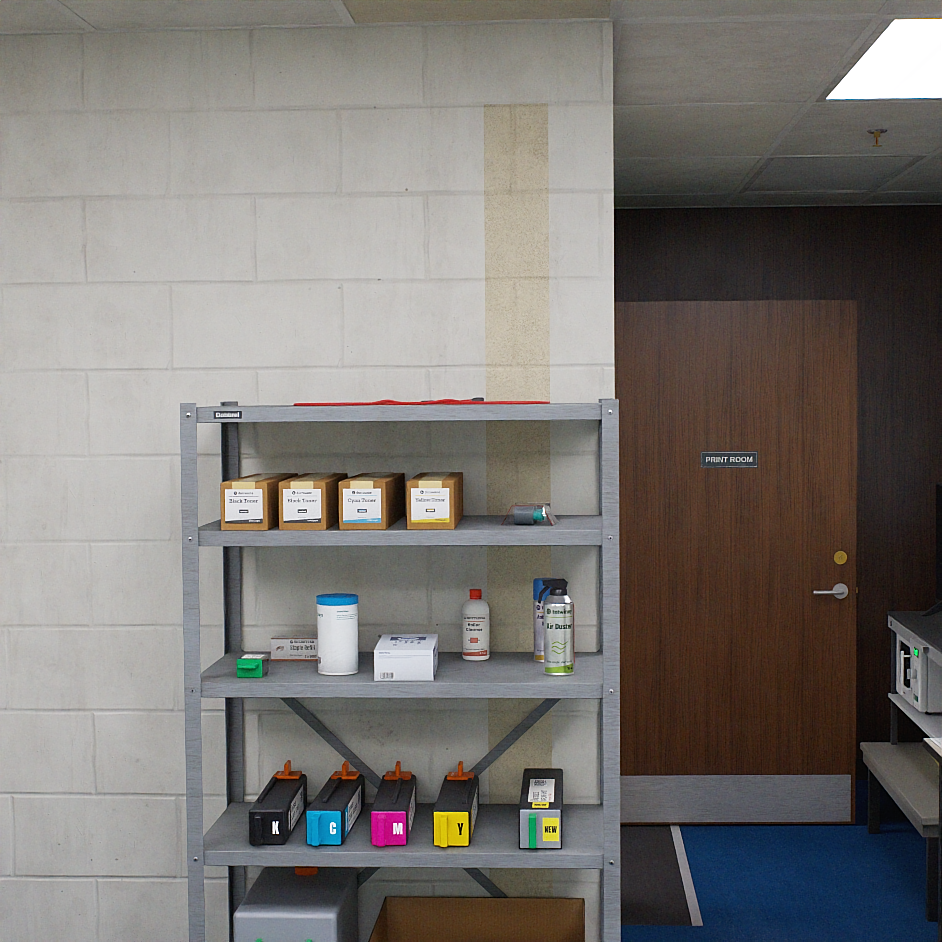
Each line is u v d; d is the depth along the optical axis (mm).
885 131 5795
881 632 8245
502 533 3647
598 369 4083
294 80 4093
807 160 6581
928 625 6816
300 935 3754
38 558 4182
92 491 4167
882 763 6898
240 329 4128
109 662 4184
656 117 5509
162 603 4170
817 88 4968
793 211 8178
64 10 3875
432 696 3672
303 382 4125
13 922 4228
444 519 3679
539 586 3935
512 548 4114
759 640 7377
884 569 8231
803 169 6851
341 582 4142
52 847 4213
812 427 7330
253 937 3760
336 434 4126
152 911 4206
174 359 4141
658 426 7345
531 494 4106
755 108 5343
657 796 7417
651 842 7168
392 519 3815
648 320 7326
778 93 5069
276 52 4093
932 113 5457
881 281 8169
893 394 8190
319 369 4121
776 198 7865
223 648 4166
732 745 7400
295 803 3912
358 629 4145
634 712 7404
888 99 5170
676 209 8209
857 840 7166
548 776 4011
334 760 4163
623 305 7325
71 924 4220
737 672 7385
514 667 3870
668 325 7325
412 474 4120
